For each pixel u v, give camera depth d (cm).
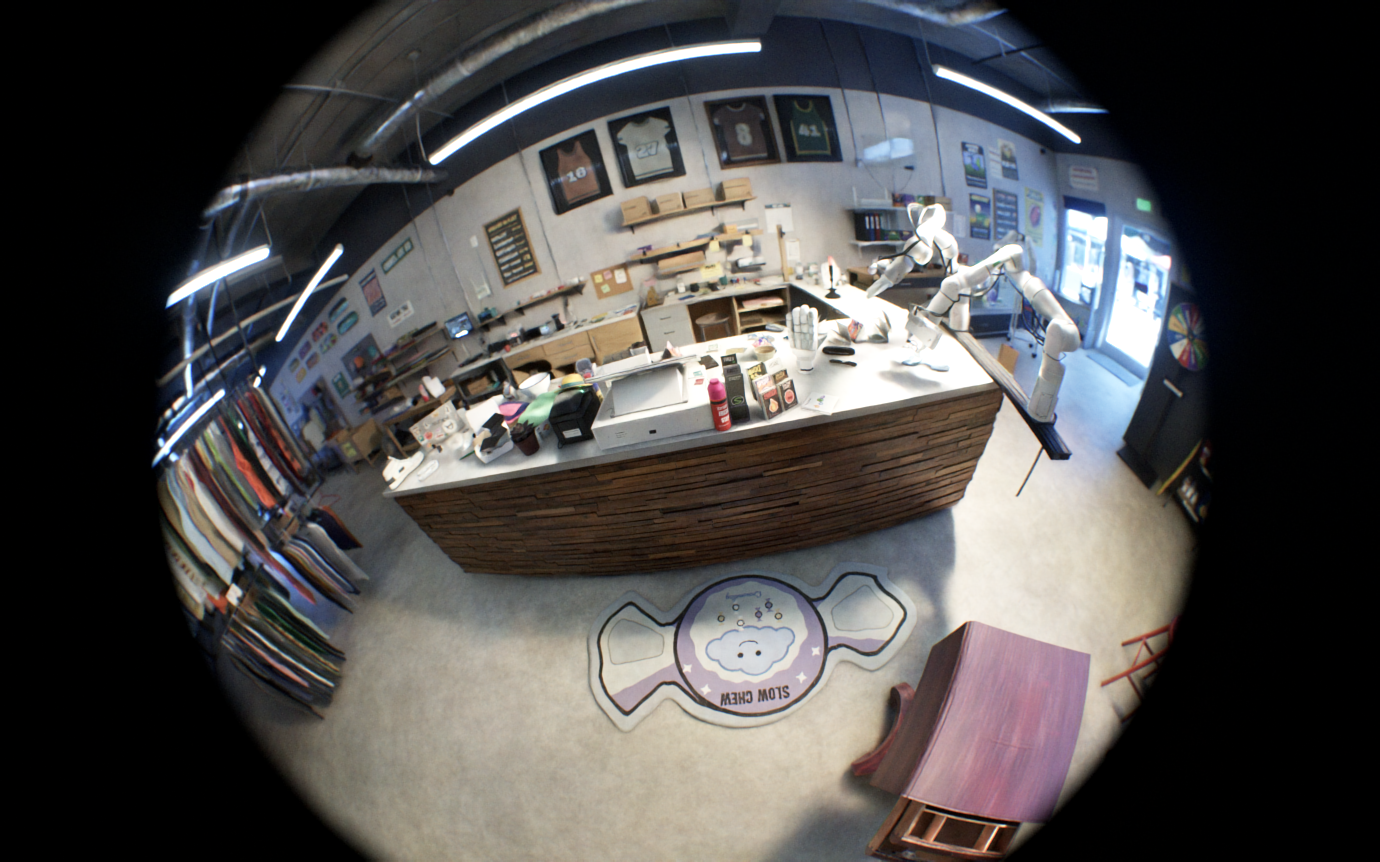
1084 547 76.2
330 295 267.8
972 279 76.5
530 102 115.9
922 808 19.9
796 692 96.4
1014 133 132.8
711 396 95.5
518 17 77.4
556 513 129.8
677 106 200.5
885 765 38.3
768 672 106.9
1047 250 218.7
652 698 106.8
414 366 322.4
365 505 302.7
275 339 216.3
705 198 240.3
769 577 144.9
